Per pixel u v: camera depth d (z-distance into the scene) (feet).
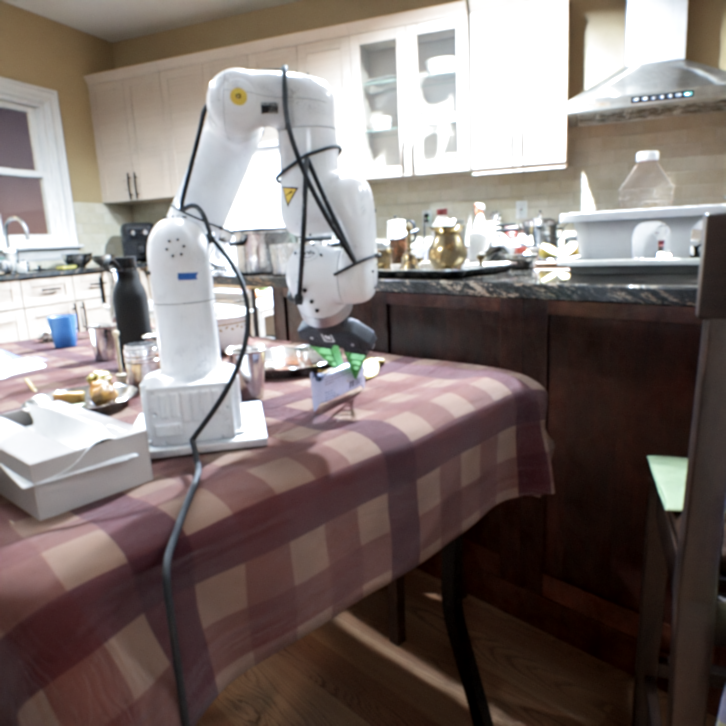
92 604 1.512
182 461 2.341
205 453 2.420
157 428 2.378
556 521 4.640
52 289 11.653
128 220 16.363
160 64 13.915
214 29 14.458
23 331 11.196
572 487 4.480
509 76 11.317
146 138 14.602
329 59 12.534
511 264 4.557
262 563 1.936
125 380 3.660
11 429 2.212
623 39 11.415
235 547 1.855
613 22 11.414
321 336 2.932
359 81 12.378
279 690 4.385
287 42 12.720
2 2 12.622
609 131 11.829
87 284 12.646
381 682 4.416
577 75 11.836
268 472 2.089
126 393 3.391
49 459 1.874
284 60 12.897
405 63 11.963
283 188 2.513
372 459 2.311
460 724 3.994
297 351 3.862
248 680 4.501
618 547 4.281
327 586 2.187
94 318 12.857
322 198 2.405
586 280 3.471
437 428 2.623
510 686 4.309
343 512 2.206
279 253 5.591
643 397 3.955
